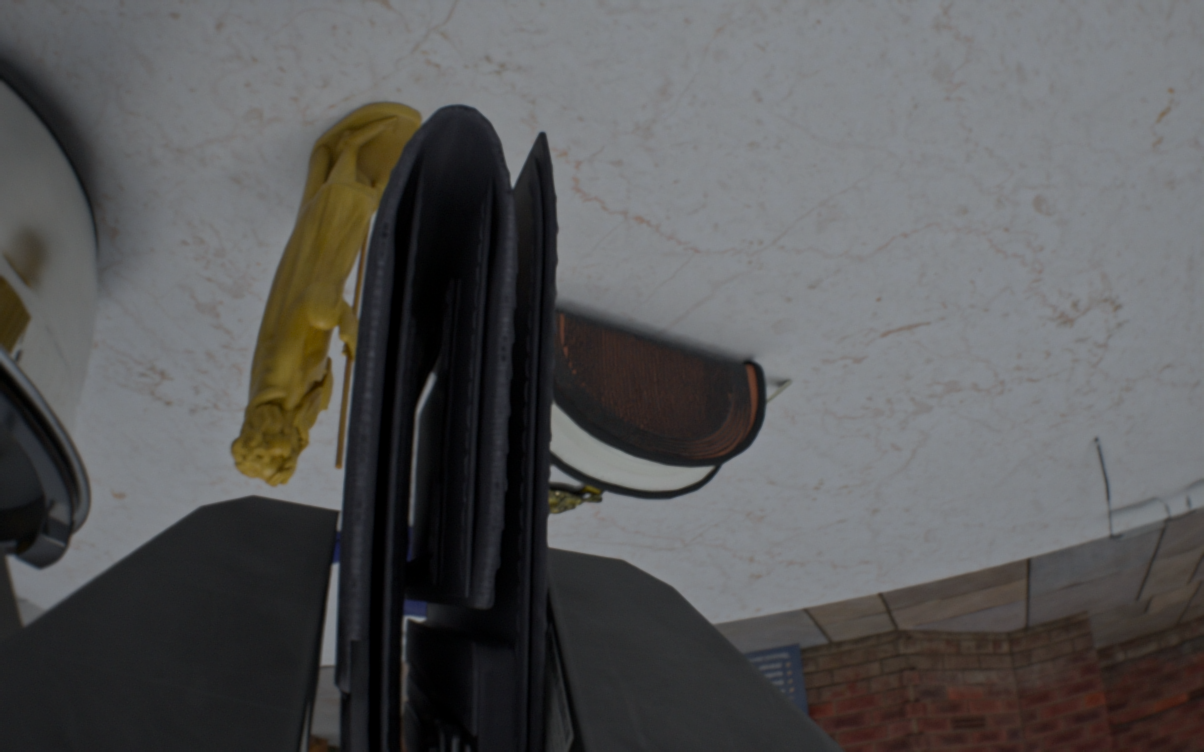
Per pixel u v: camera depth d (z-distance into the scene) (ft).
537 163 0.301
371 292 0.261
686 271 1.274
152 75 0.951
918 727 10.381
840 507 1.901
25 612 13.091
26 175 0.788
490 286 0.287
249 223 1.182
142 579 0.218
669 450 1.235
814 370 1.473
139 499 1.939
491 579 0.249
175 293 1.305
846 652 11.482
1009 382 1.500
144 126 1.019
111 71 0.937
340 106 1.018
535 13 0.917
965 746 10.411
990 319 1.351
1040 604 10.852
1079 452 1.722
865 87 0.990
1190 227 1.142
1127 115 0.980
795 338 1.401
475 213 0.328
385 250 0.265
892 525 1.987
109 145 1.039
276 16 0.900
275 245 1.221
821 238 1.211
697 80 0.994
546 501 0.260
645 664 0.255
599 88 1.006
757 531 1.995
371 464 0.250
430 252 0.404
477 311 0.285
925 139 1.052
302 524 0.278
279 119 1.029
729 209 1.170
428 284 0.438
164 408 1.591
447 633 0.329
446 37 0.941
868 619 10.839
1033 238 1.190
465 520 0.267
